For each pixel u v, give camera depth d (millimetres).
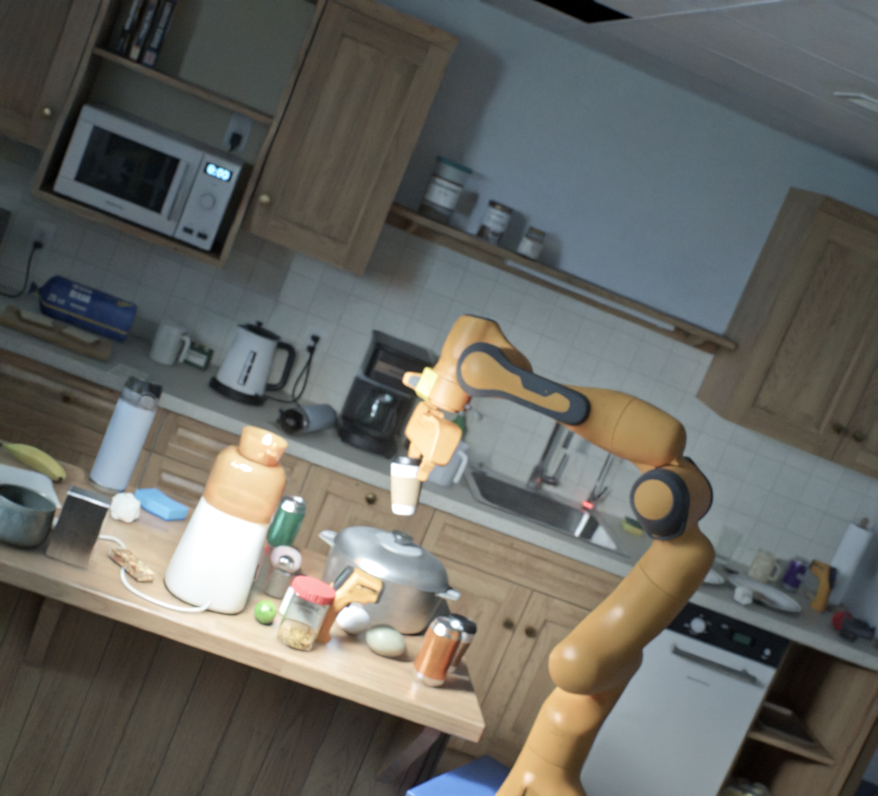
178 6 4577
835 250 4626
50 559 2628
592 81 4758
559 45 4722
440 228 4629
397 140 4414
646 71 4718
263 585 2939
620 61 4719
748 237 4925
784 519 5158
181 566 2684
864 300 4668
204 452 4328
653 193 4860
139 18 4512
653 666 4600
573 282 4709
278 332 4838
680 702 4637
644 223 4880
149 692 2875
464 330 2723
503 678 4573
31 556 2606
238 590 2699
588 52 4736
